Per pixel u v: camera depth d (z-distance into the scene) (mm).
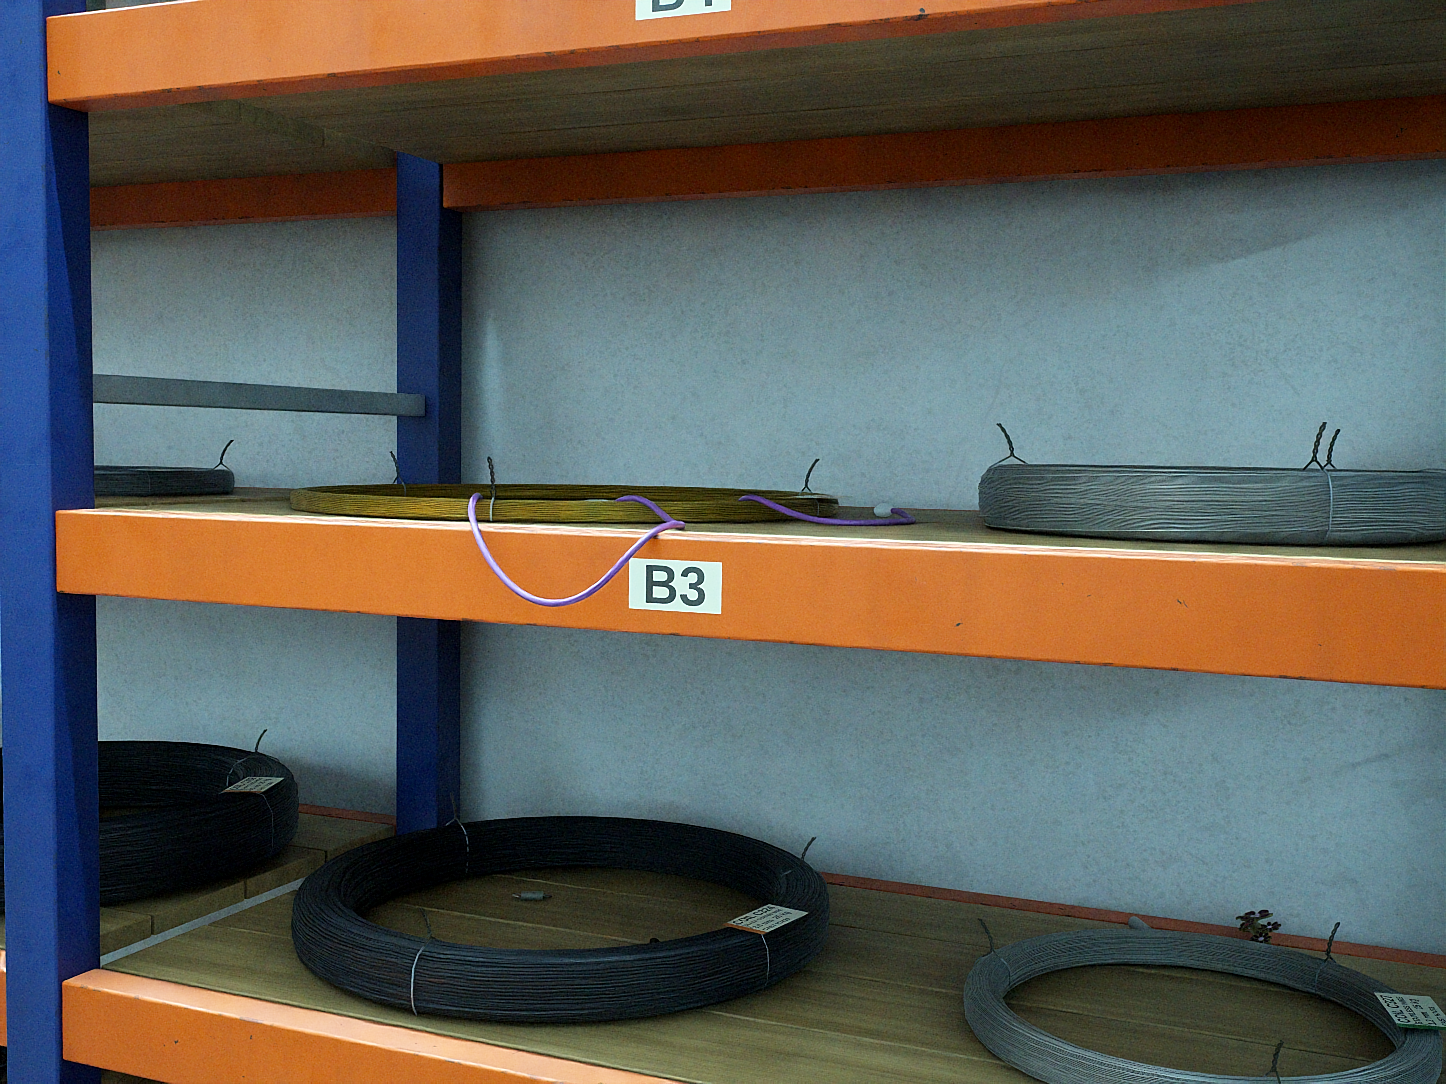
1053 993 1318
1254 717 1530
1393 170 1451
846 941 1446
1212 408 1528
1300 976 1326
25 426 1286
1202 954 1376
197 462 2045
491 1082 1146
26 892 1319
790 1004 1282
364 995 1266
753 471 1728
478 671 1890
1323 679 898
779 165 1615
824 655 1708
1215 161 1443
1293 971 1329
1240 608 913
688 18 1031
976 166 1533
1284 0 1084
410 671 1833
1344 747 1499
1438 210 1438
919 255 1637
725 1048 1186
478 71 1124
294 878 1690
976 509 1629
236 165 1804
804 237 1687
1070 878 1613
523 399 1841
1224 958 1367
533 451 1840
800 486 1707
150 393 1403
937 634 988
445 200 1781
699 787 1779
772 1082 1124
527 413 1840
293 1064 1219
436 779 1828
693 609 1055
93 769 1337
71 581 1282
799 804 1731
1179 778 1563
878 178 1574
